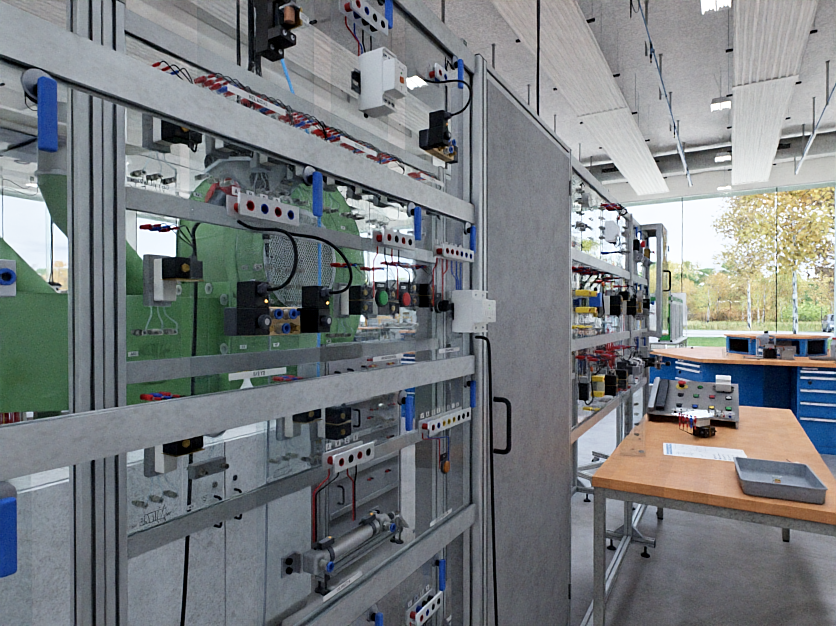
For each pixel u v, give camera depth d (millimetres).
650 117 14259
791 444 2271
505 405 1280
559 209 1676
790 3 7488
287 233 562
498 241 1238
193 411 548
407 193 910
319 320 651
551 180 1601
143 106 504
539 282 1504
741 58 9091
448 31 1039
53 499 1504
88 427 458
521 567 1382
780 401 5770
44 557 1485
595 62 9216
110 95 478
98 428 465
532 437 1455
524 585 1403
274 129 644
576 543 3087
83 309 900
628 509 2952
